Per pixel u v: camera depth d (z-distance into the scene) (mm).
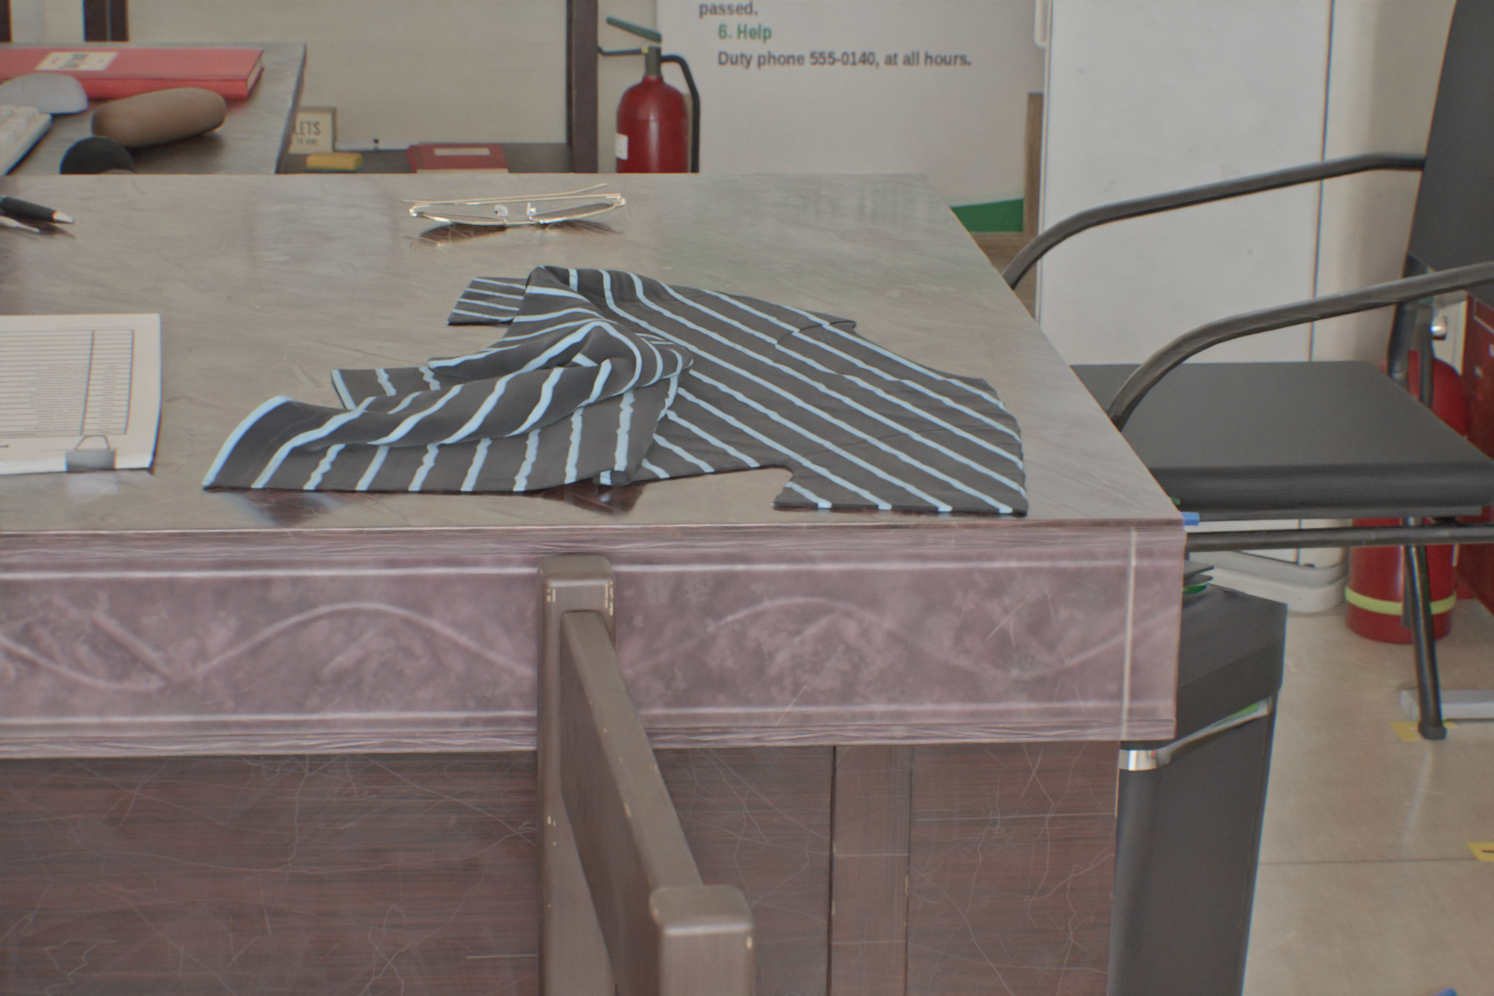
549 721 1426
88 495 1513
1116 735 1526
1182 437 3266
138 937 1638
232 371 1738
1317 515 3199
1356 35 3997
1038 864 1670
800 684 1506
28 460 1544
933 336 1838
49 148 2964
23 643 1468
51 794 1613
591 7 5778
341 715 1491
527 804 1637
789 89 6139
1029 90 6182
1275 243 4107
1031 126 6160
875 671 1508
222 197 2188
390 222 2117
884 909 1663
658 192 2226
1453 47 3490
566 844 1443
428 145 6088
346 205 2168
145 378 1691
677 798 1643
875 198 2217
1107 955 1688
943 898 1671
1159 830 2705
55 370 1705
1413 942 3196
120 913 1634
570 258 2020
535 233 2090
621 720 1282
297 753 1493
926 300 1924
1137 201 3560
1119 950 2723
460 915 1650
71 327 1796
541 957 1468
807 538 1486
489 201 2187
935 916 1673
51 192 2196
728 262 2016
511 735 1499
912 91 6162
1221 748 2753
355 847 1635
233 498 1512
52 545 1455
